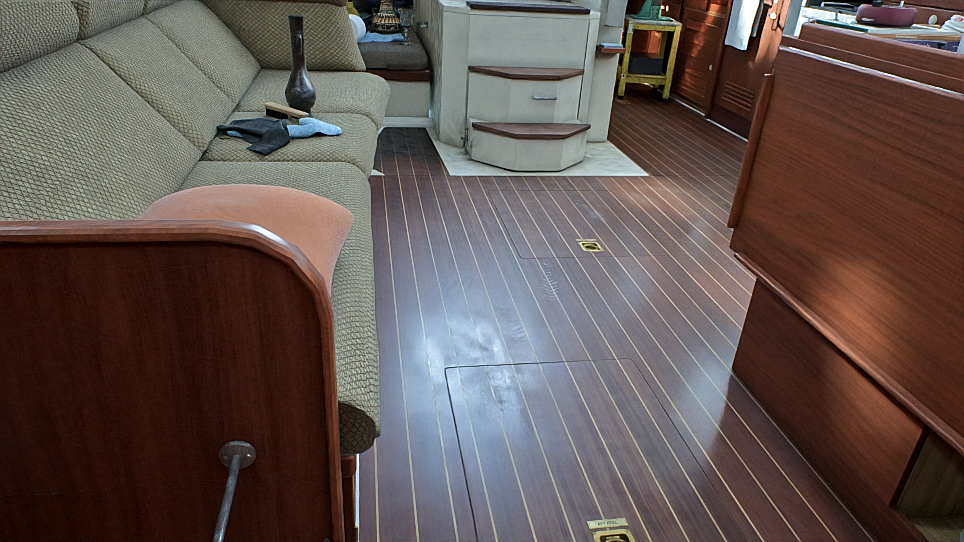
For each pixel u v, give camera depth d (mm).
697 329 1712
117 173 1071
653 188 2693
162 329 631
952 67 910
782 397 1370
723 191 2709
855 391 1165
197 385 665
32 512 702
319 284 636
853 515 1170
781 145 1249
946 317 903
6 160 877
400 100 3314
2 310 597
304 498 755
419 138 3155
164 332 633
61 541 726
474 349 1570
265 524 763
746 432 1355
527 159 2756
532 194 2550
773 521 1147
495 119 2885
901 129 971
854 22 1216
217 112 1644
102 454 684
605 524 1118
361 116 1855
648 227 2316
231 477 675
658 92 4484
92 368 638
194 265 607
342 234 962
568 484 1197
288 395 688
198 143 1457
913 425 1043
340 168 1429
